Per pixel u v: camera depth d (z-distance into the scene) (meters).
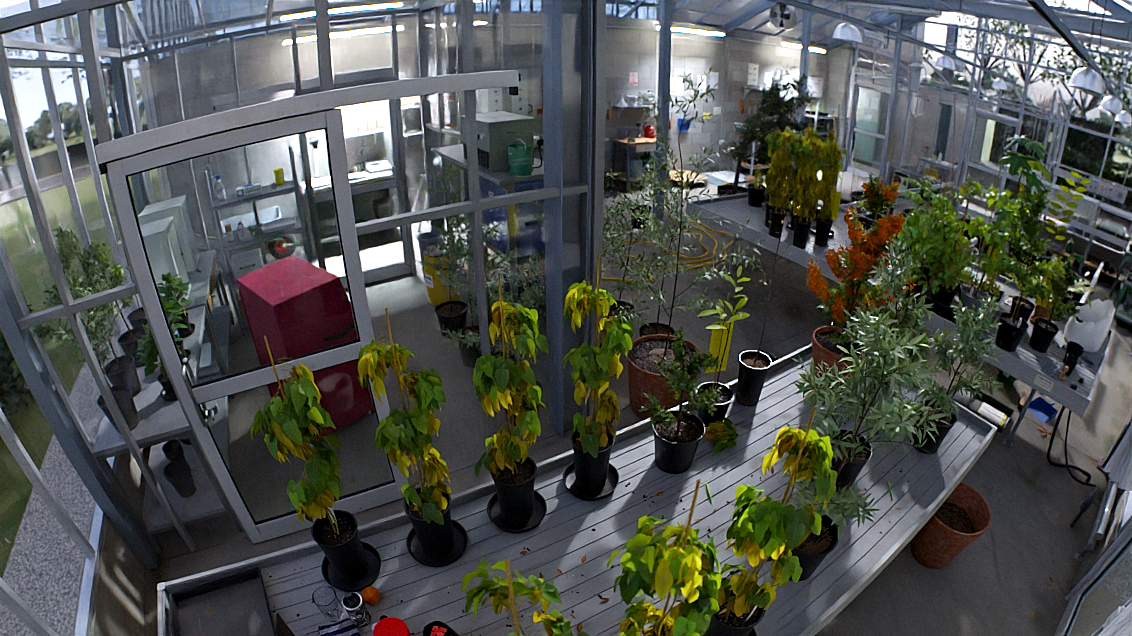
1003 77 6.171
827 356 2.324
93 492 1.912
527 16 6.732
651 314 4.847
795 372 2.690
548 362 3.296
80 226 2.535
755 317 4.793
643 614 1.029
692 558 0.796
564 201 2.777
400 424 1.395
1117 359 3.910
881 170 9.775
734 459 2.145
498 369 1.493
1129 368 3.743
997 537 2.356
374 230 2.254
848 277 2.197
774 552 1.066
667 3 5.681
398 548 1.749
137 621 1.868
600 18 2.299
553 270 2.931
